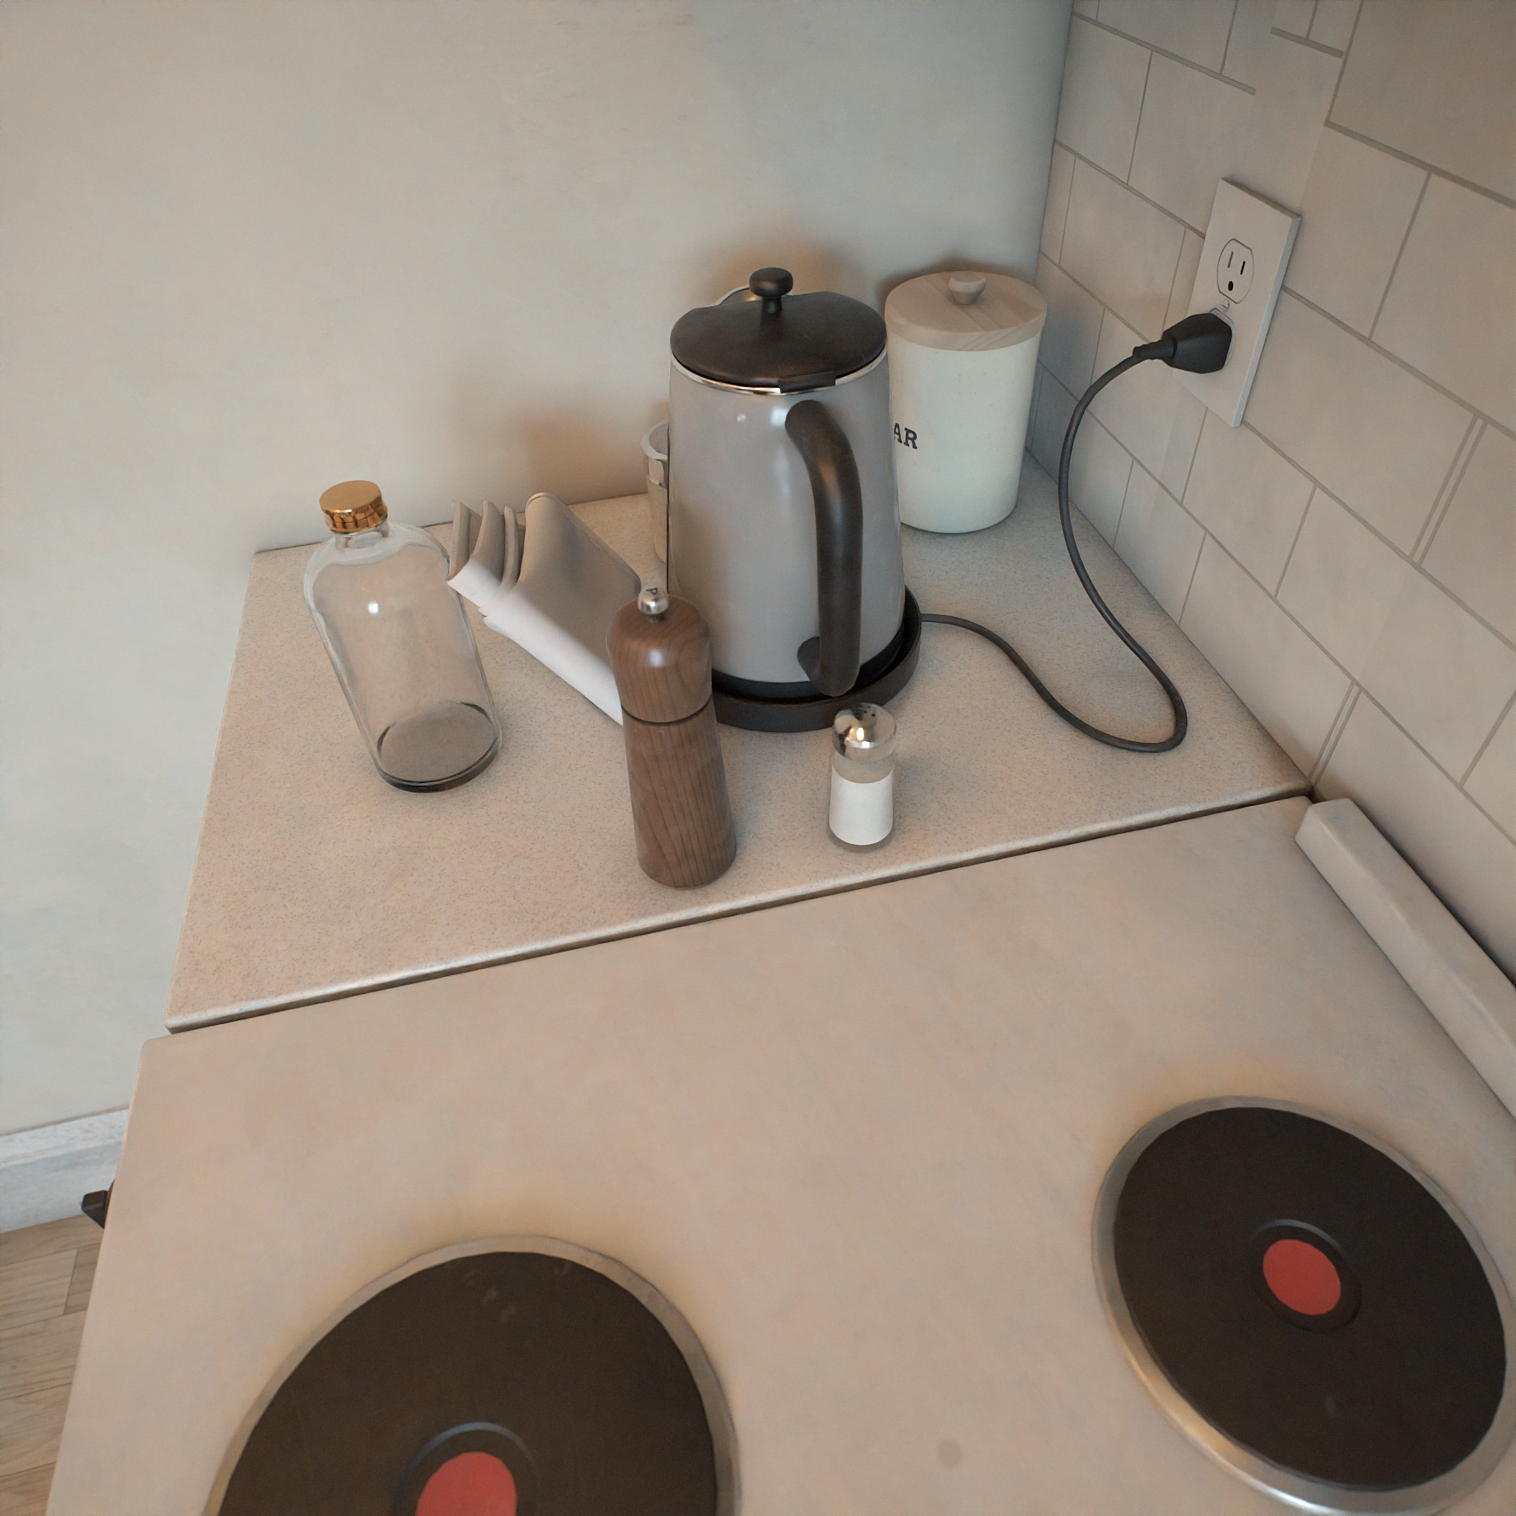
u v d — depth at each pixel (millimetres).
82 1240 1375
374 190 692
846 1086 498
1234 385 611
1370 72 484
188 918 581
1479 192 441
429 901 583
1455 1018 496
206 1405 413
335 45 637
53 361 717
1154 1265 429
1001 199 789
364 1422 400
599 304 774
